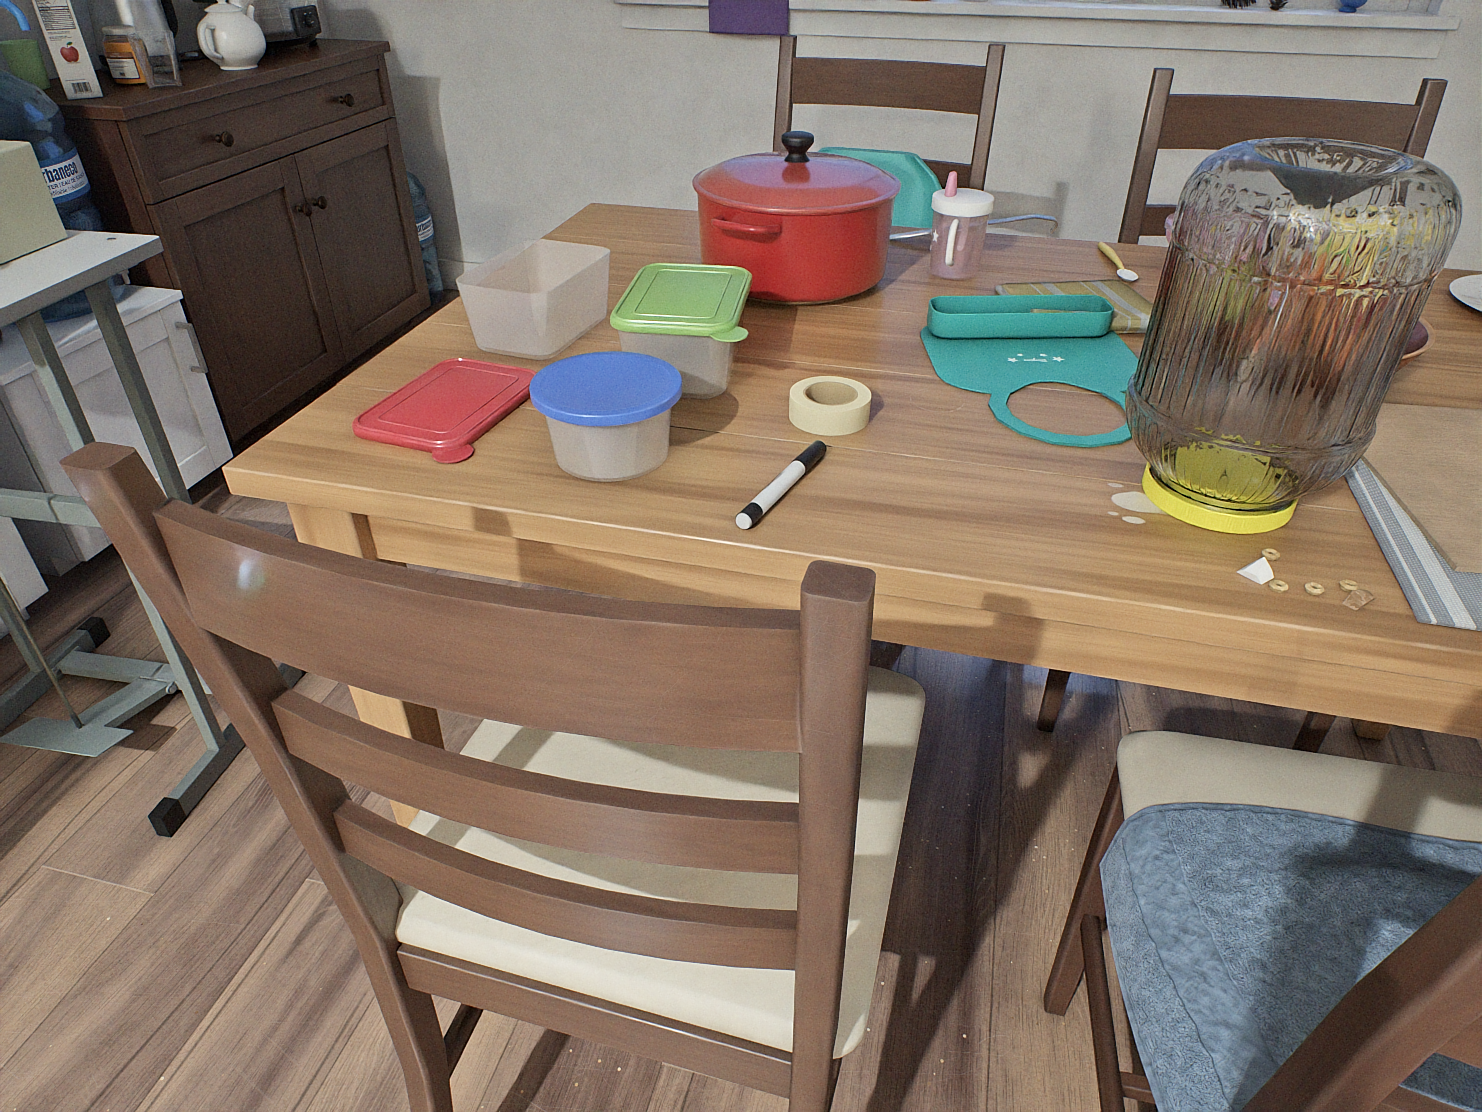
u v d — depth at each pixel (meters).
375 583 0.439
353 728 0.577
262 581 0.471
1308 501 0.778
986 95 1.659
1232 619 0.657
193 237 2.068
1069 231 2.722
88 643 1.748
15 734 1.475
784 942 0.610
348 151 2.506
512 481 0.799
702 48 2.692
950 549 0.720
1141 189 1.493
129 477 0.470
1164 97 1.438
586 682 0.442
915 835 1.428
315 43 2.500
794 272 1.082
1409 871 0.779
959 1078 1.139
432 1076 0.899
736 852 0.538
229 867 1.378
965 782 1.512
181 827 1.435
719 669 0.427
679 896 0.791
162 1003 1.211
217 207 2.110
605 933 0.629
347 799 0.686
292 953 1.268
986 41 2.500
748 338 1.049
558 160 2.975
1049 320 1.026
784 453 0.840
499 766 0.553
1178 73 2.446
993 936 1.292
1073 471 0.816
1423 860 0.816
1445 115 2.357
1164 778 0.903
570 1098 1.119
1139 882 0.823
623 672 0.435
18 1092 1.122
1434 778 0.906
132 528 0.481
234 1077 1.137
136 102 1.868
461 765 0.553
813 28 2.583
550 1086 1.130
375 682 0.481
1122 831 0.880
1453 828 0.850
